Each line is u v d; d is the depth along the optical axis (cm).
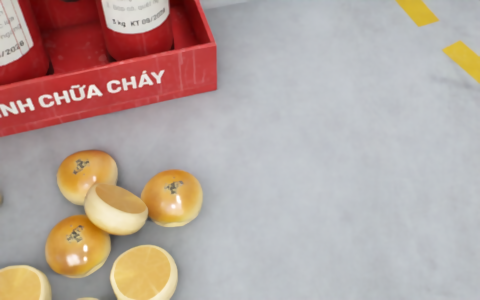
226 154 90.2
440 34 106.7
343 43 104.7
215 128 93.1
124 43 90.3
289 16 108.5
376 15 109.2
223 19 107.7
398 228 83.4
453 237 82.7
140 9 84.7
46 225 82.5
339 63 101.8
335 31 106.4
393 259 80.6
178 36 102.0
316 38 105.3
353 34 106.1
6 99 84.7
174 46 100.6
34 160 88.9
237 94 97.2
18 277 72.9
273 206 85.1
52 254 75.9
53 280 77.8
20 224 82.5
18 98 85.3
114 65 85.8
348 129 93.5
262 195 86.1
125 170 88.2
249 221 83.6
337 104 96.4
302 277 78.8
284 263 80.0
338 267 79.8
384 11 109.9
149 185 82.2
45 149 90.1
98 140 91.3
